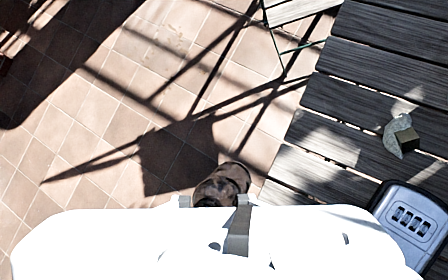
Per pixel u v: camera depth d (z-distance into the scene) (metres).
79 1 1.627
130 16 1.509
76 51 1.596
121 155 1.436
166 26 1.436
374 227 0.174
